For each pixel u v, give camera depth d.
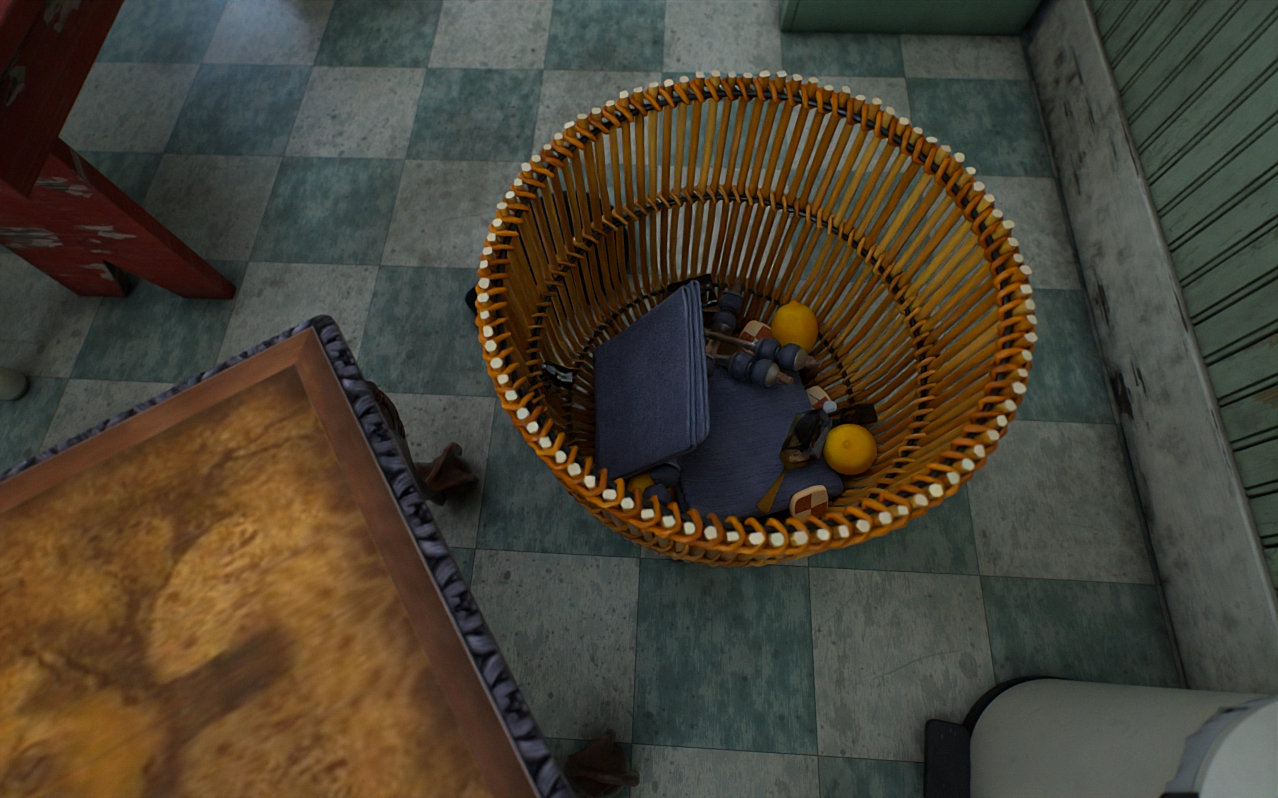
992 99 1.147
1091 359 0.951
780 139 0.655
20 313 1.022
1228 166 0.766
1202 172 0.802
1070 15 1.064
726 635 0.817
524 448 0.918
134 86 1.207
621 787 0.718
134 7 1.291
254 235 1.070
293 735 0.380
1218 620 0.744
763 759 0.764
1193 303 0.807
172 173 1.124
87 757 0.378
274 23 1.263
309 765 0.374
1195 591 0.776
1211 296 0.781
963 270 0.585
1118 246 0.930
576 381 0.838
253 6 1.283
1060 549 0.849
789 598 0.833
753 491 0.729
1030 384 0.938
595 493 0.458
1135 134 0.918
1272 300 0.704
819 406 0.826
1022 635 0.810
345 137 1.147
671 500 0.701
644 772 0.761
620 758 0.724
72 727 0.384
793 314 0.793
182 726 0.383
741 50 1.206
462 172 1.110
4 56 0.634
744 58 1.198
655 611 0.830
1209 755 0.451
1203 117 0.804
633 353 0.774
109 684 0.393
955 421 0.549
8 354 0.994
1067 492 0.877
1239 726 0.453
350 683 0.391
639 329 0.769
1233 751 0.444
